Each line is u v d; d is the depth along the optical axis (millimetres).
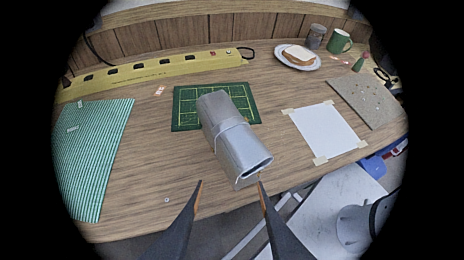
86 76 442
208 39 638
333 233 417
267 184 330
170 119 413
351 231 377
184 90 474
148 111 425
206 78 517
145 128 393
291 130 415
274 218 127
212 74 530
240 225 1058
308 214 448
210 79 515
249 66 570
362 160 1297
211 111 286
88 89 441
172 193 309
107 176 314
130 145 363
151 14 490
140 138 376
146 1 454
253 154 243
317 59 606
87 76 442
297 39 739
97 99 443
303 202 469
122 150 354
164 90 475
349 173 528
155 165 340
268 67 574
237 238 1011
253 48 649
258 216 1097
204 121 301
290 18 656
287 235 110
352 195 483
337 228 420
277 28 682
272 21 648
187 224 121
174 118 412
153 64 482
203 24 581
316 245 400
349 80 558
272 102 470
